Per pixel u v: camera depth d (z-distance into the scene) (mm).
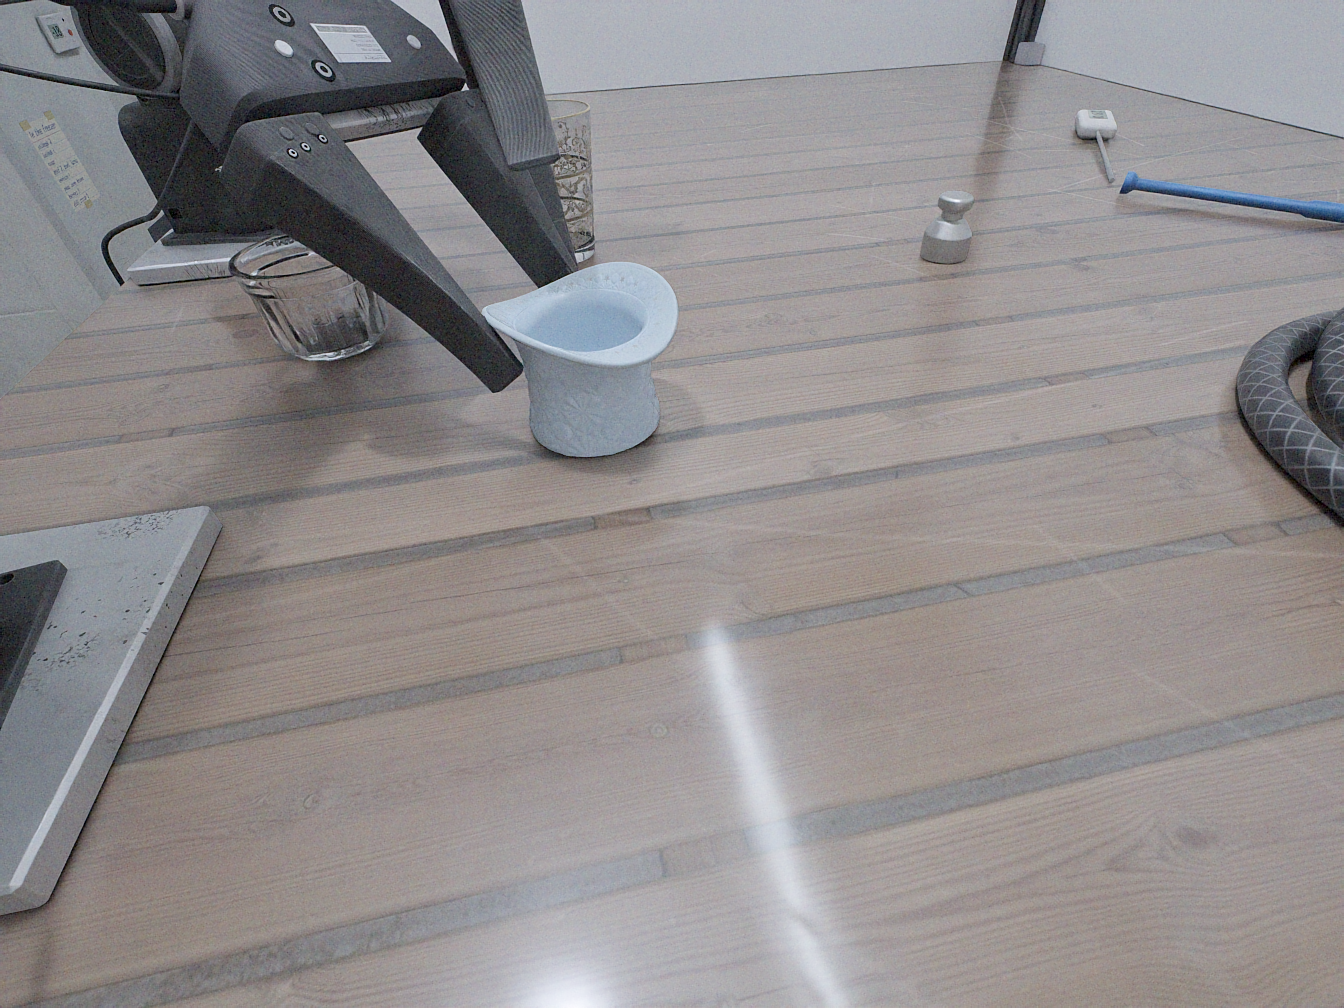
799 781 178
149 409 332
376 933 154
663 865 163
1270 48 690
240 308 421
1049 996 141
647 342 262
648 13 901
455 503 270
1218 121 705
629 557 244
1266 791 173
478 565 243
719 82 970
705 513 261
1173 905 154
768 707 195
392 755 188
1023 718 190
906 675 202
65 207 1893
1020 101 810
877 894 157
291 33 230
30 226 1443
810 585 231
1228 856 161
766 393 326
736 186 584
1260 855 161
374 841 170
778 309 396
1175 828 166
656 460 288
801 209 532
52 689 193
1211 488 263
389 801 178
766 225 506
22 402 341
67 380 357
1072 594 224
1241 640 208
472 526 259
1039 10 975
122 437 314
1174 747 182
